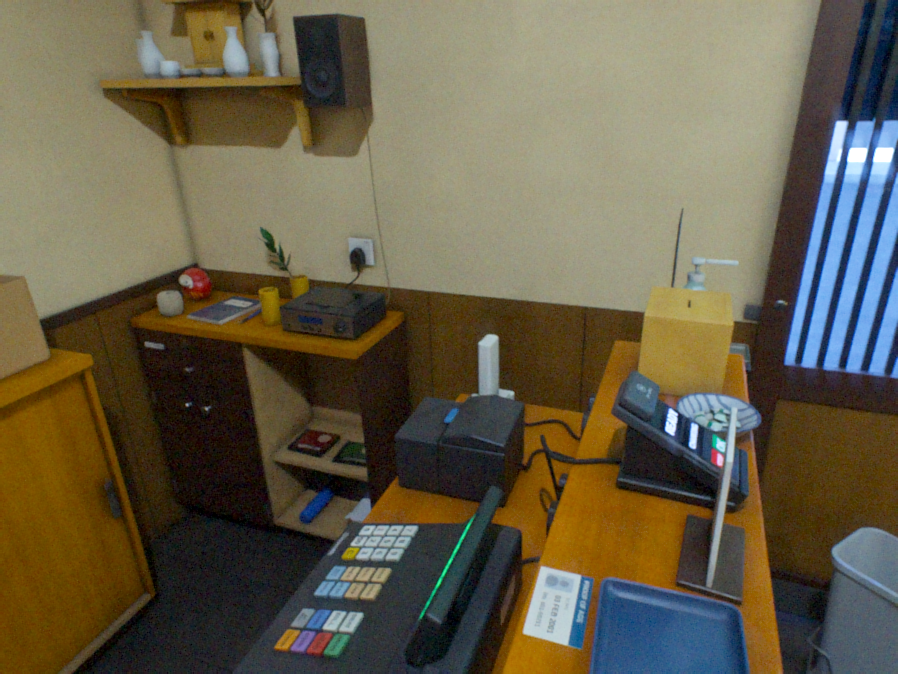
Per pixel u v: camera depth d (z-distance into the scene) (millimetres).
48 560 1609
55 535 1618
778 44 1402
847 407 1608
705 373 932
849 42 1315
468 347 2004
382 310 1947
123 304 2028
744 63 1437
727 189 1549
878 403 1566
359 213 1962
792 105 1435
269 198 2067
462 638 647
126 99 1956
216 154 2077
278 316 1952
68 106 1786
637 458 738
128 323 2054
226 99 1981
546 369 1930
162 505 2291
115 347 2019
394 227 1935
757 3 1388
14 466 1496
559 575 625
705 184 1563
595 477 775
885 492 1657
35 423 1530
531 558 871
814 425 1656
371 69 1767
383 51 1734
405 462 1013
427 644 587
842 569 1409
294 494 2300
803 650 1785
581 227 1718
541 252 1789
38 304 1768
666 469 728
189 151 2113
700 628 560
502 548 766
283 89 1754
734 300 1645
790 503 1764
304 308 1842
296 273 2146
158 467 2250
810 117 1388
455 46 1657
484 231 1829
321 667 658
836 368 1582
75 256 1854
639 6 1470
